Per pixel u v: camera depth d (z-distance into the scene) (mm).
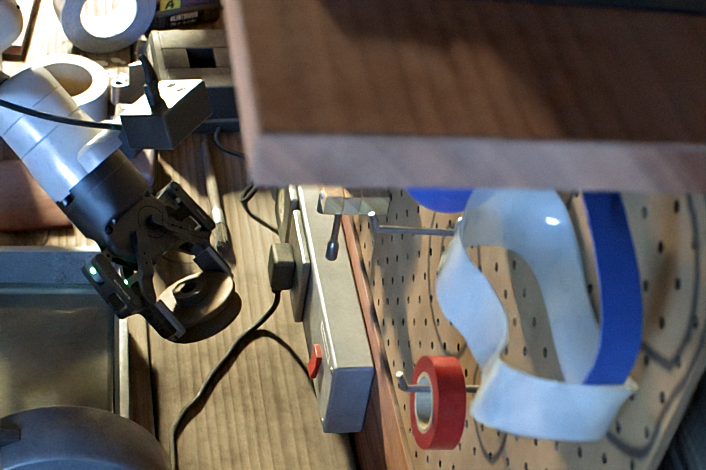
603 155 442
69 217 1140
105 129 1091
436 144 424
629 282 576
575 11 497
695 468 869
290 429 1321
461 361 951
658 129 452
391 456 1177
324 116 419
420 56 454
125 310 1129
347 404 1251
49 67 1584
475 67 456
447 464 993
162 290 1419
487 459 898
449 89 443
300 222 1348
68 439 972
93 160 1072
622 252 573
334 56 444
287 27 451
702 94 474
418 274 1059
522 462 829
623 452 677
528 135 433
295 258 1347
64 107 1110
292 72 433
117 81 1530
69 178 1112
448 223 973
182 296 1177
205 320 1170
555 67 466
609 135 443
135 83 1533
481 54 462
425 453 1054
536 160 438
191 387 1333
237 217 1523
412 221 1073
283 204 1415
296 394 1354
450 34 468
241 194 1544
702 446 856
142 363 1342
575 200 731
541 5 495
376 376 1225
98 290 1129
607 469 698
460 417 852
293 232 1357
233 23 460
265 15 454
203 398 1326
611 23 496
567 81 461
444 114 432
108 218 1125
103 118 1592
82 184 1114
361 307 1280
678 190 462
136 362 1341
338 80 435
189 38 1623
